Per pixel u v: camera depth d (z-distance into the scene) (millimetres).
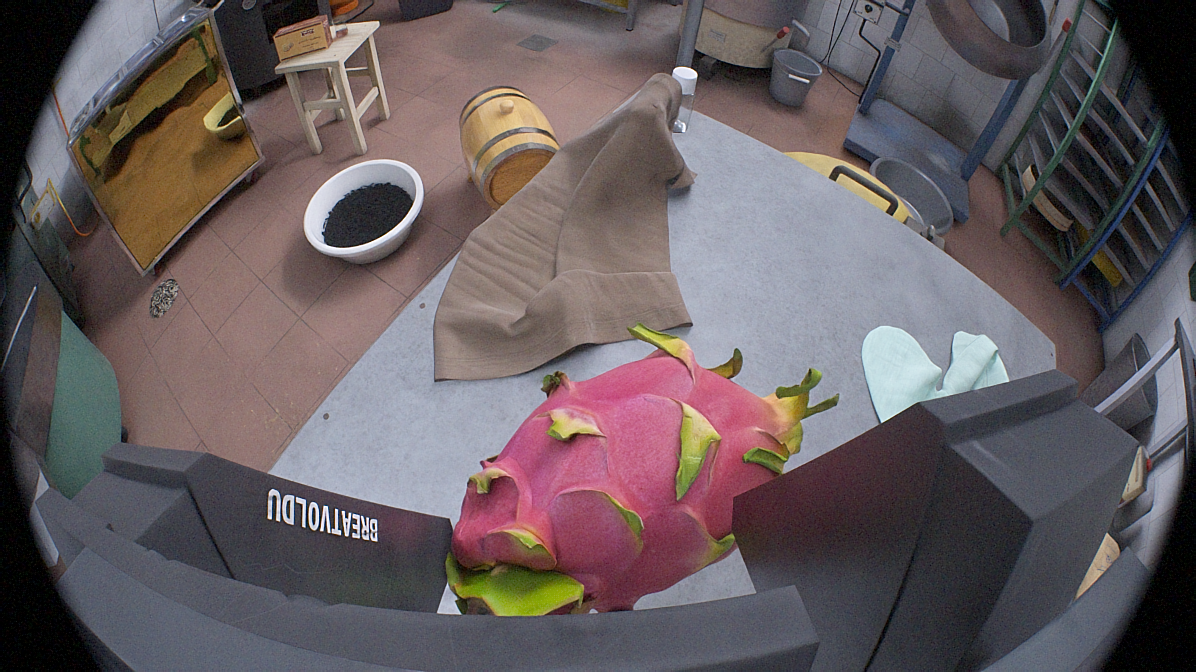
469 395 390
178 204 1243
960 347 440
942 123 2111
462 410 383
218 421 1111
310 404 1176
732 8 1717
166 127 1018
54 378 578
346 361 1249
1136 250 1130
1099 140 1264
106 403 880
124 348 1166
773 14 1703
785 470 377
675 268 468
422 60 2019
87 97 1047
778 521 85
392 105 1823
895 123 1961
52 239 997
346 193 1477
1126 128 1072
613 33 2226
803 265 485
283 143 1697
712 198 520
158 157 1052
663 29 2300
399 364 398
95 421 791
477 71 1969
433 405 383
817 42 2242
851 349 439
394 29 2211
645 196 501
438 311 423
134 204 1040
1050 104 1490
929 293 485
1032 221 1915
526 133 1252
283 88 1926
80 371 756
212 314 1277
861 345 442
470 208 1544
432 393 388
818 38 2218
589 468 117
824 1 2016
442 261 1433
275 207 1514
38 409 474
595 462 118
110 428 871
